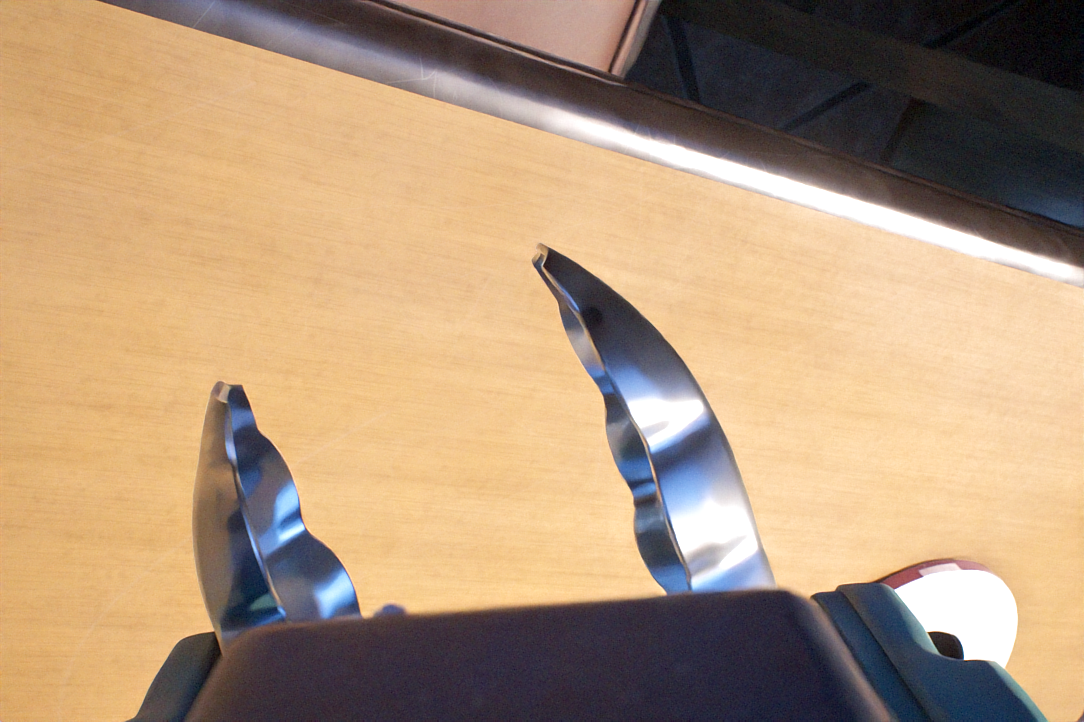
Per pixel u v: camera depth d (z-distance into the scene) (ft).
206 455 0.457
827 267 1.098
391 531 1.035
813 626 0.202
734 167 1.001
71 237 0.798
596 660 0.193
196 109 0.792
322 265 0.885
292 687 0.190
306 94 0.817
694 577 0.447
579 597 1.174
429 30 0.866
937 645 1.487
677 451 0.444
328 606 0.549
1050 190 3.172
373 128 0.849
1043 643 1.593
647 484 0.554
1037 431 1.356
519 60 0.906
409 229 0.900
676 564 0.565
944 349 1.221
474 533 1.076
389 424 0.979
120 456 0.892
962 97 2.655
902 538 1.348
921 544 1.369
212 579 0.440
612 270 0.998
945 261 1.159
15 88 0.740
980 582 1.418
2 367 0.822
